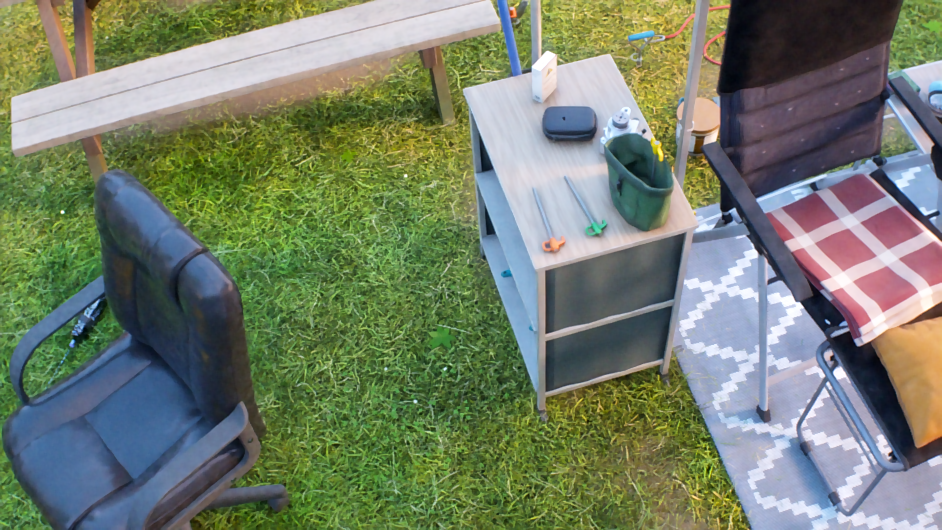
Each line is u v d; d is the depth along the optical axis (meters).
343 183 3.688
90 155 3.418
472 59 3.988
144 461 2.571
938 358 2.566
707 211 3.516
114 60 4.122
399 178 3.673
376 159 3.732
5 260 3.579
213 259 2.220
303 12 4.197
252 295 3.444
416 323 3.350
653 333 2.976
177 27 4.200
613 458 3.045
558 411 3.146
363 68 3.998
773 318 3.268
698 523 2.916
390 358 3.278
